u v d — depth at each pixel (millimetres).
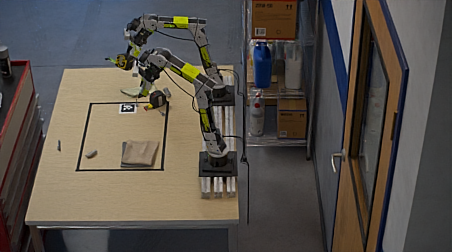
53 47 6469
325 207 4604
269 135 5496
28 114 4134
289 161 5270
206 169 3795
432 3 2049
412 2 2289
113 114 4260
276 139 5226
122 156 3944
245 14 4613
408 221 2369
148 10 6938
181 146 4036
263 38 4742
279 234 4728
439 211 2343
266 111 5720
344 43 3766
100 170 3890
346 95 3635
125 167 3907
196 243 4676
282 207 4916
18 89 3971
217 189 3713
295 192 5025
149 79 3680
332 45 4232
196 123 4189
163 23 3999
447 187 2285
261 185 5083
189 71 3587
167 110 4284
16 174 3876
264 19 4662
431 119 2134
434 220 2366
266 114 5691
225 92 4277
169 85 4474
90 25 6747
